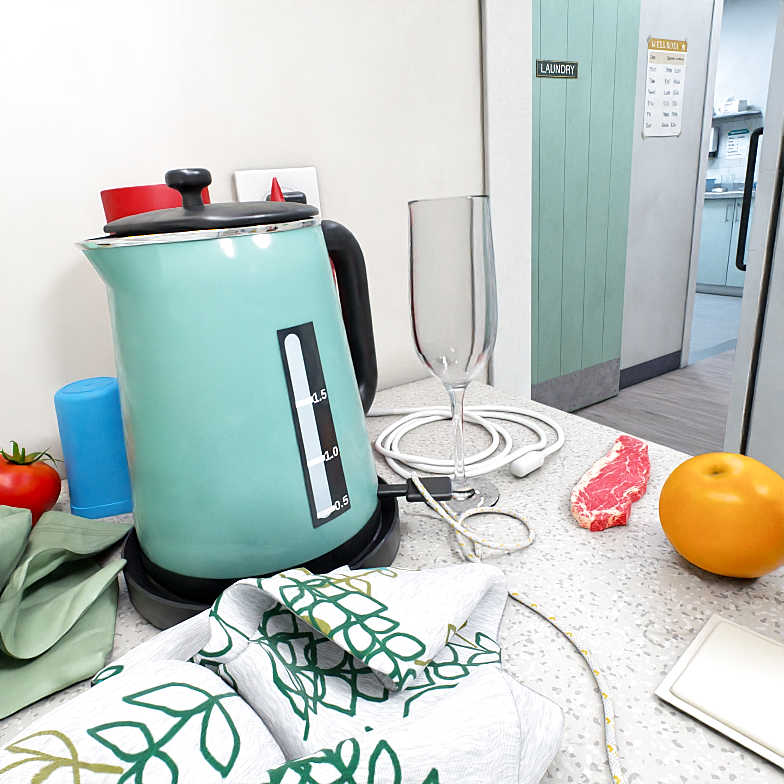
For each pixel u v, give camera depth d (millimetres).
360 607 258
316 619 242
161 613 311
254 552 302
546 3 2199
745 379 1456
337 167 588
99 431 428
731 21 5092
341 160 589
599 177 2578
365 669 254
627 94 2548
